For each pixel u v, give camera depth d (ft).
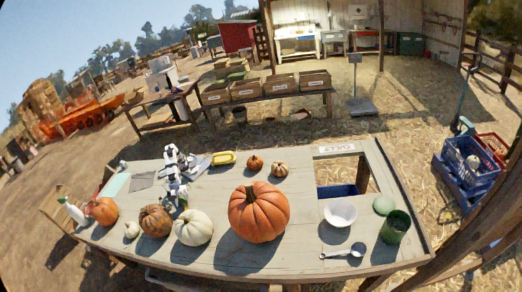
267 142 8.798
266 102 12.288
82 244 5.224
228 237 2.441
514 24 18.220
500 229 1.645
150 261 2.128
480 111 7.644
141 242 2.465
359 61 9.124
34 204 7.644
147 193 3.366
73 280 3.862
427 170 5.735
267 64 20.539
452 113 8.025
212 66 26.001
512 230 1.757
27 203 7.836
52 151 15.552
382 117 8.831
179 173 3.713
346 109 9.977
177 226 2.225
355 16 16.746
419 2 14.938
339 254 1.961
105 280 4.097
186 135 10.745
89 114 17.287
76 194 7.949
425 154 6.339
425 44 17.113
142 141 11.344
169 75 15.849
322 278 1.775
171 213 2.899
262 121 10.406
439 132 7.118
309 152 3.569
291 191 2.922
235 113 9.907
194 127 10.417
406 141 7.148
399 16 16.472
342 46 19.160
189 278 3.603
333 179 6.422
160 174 3.654
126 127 14.241
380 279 2.515
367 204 2.463
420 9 15.406
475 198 4.029
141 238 2.527
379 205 2.362
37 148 20.040
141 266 3.848
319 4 17.044
